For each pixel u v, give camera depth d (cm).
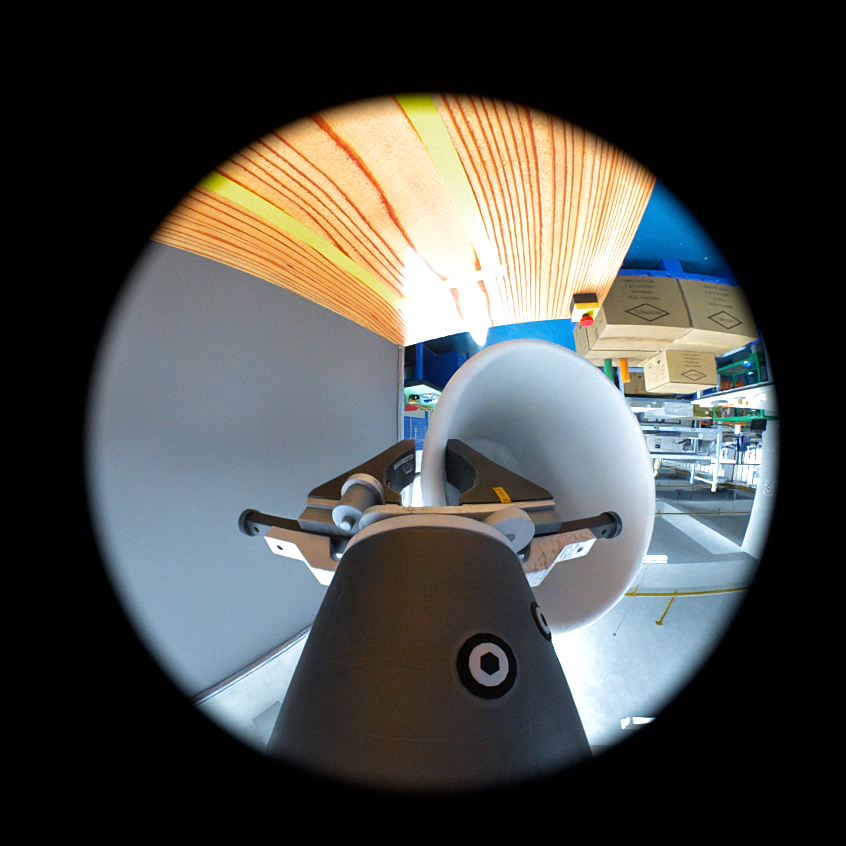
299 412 42.7
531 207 16.5
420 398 188.4
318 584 44.8
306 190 12.4
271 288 29.9
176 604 13.1
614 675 87.7
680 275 38.4
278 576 34.7
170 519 16.3
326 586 47.2
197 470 21.9
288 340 37.3
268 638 27.6
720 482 362.2
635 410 212.2
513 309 48.3
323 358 47.4
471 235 24.6
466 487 11.0
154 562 12.0
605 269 24.2
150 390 13.4
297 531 6.0
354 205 17.1
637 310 60.0
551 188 12.3
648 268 53.5
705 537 196.4
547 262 27.9
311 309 41.1
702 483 465.9
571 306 39.3
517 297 42.4
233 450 28.5
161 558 13.3
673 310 47.6
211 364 22.8
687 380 64.8
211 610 18.7
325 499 7.0
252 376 31.0
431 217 21.0
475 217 20.5
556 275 31.0
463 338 206.3
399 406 80.2
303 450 44.2
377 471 9.3
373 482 6.4
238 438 29.5
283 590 35.0
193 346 18.9
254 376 31.4
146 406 13.1
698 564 133.9
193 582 17.5
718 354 46.5
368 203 17.2
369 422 66.1
